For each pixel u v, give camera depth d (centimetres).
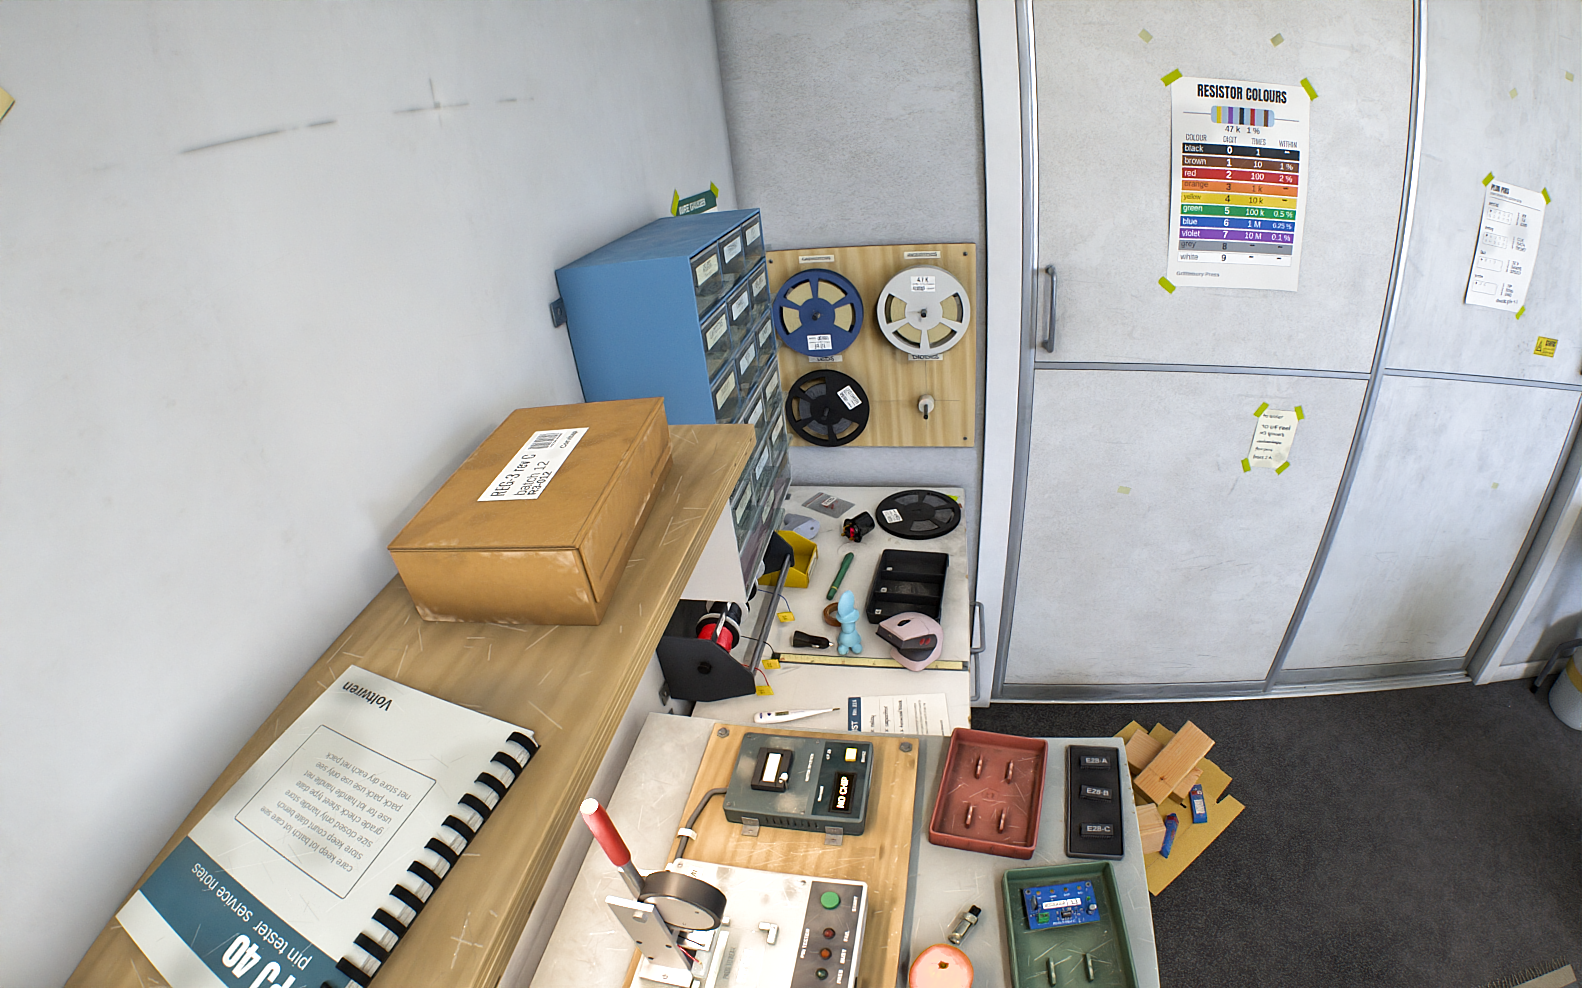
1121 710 178.0
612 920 61.2
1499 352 110.7
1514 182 91.2
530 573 37.8
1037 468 150.1
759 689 99.6
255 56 29.4
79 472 22.6
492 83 53.4
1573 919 79.2
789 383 147.1
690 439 60.0
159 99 24.0
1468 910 96.3
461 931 22.8
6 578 18.5
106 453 24.1
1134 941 52.3
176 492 28.4
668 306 66.8
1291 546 146.1
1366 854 120.0
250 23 28.4
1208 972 109.0
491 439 50.1
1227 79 99.5
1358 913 108.2
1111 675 178.0
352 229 40.2
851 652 111.0
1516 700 139.7
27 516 19.8
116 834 22.2
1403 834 120.4
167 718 26.8
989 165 115.4
